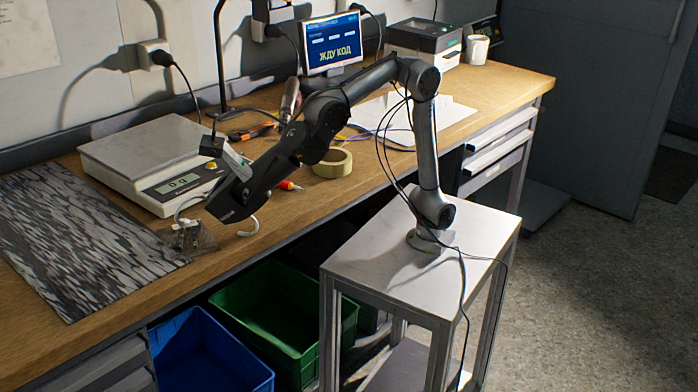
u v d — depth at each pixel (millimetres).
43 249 1189
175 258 1174
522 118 2056
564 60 2886
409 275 1359
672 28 2470
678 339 2284
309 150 1091
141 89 1662
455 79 2098
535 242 2814
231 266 1213
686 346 2253
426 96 1194
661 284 2568
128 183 1314
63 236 1228
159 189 1315
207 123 1729
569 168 3085
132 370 1160
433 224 1424
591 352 2215
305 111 1111
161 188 1319
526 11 2923
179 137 1469
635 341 2269
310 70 1897
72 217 1289
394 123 1756
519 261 2683
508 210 2434
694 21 2453
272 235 1274
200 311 1891
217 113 1778
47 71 1452
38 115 1476
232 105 1848
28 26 1378
